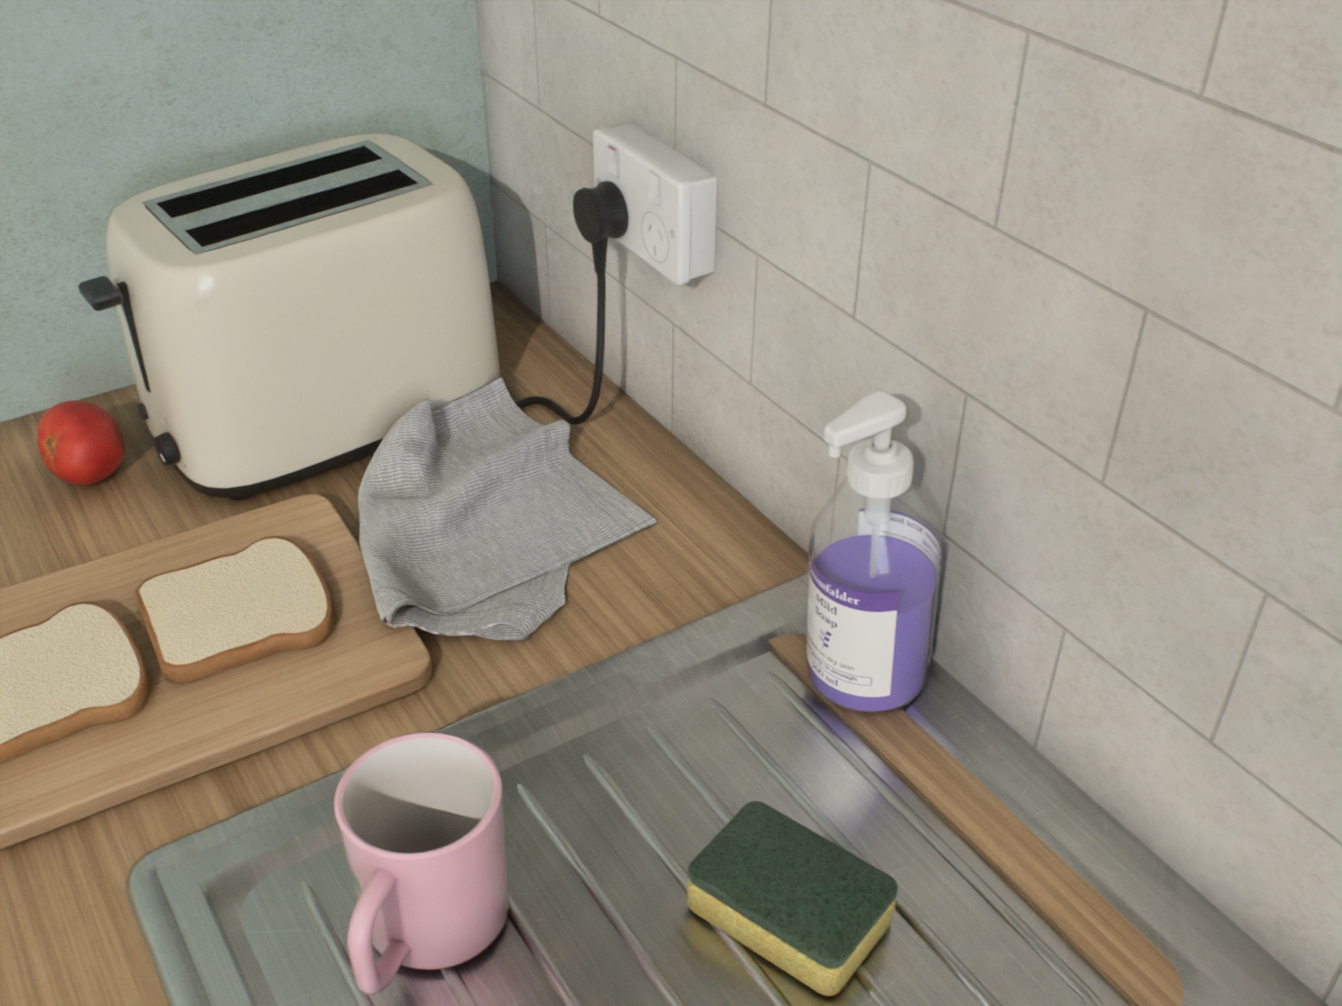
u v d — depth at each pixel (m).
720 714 0.850
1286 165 0.546
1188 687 0.690
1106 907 0.732
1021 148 0.665
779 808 0.793
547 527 0.985
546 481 1.030
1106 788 0.772
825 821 0.781
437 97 1.161
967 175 0.703
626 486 1.034
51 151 1.022
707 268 0.946
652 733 0.839
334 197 1.010
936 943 0.717
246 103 1.079
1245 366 0.595
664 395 1.077
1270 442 0.597
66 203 1.048
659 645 0.890
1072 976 0.701
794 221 0.848
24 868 0.761
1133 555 0.692
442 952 0.696
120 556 0.950
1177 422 0.639
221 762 0.814
